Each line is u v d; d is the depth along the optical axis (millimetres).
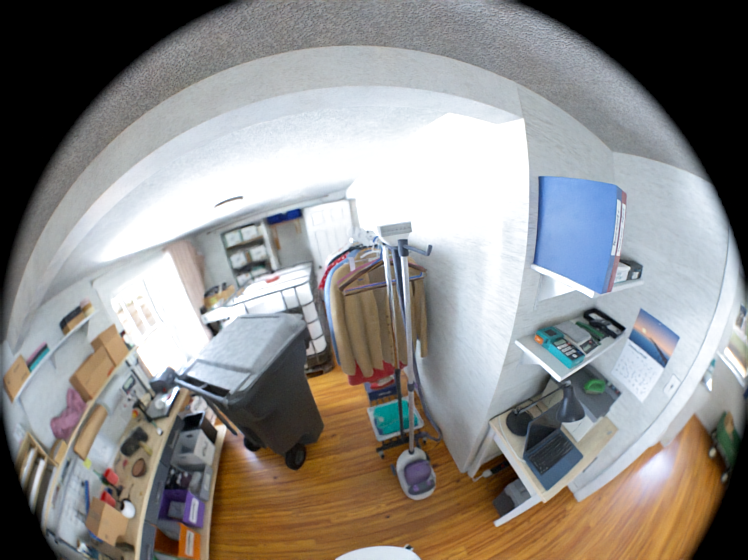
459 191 740
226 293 2731
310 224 3181
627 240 503
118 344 974
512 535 1005
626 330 658
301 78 193
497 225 627
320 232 3292
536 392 1108
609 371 809
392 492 1472
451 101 293
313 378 2676
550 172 401
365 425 2026
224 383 1086
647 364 539
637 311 566
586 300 785
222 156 571
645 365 553
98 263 719
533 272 605
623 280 438
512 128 350
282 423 1418
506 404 1049
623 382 707
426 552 1064
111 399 840
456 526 1175
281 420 1404
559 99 195
